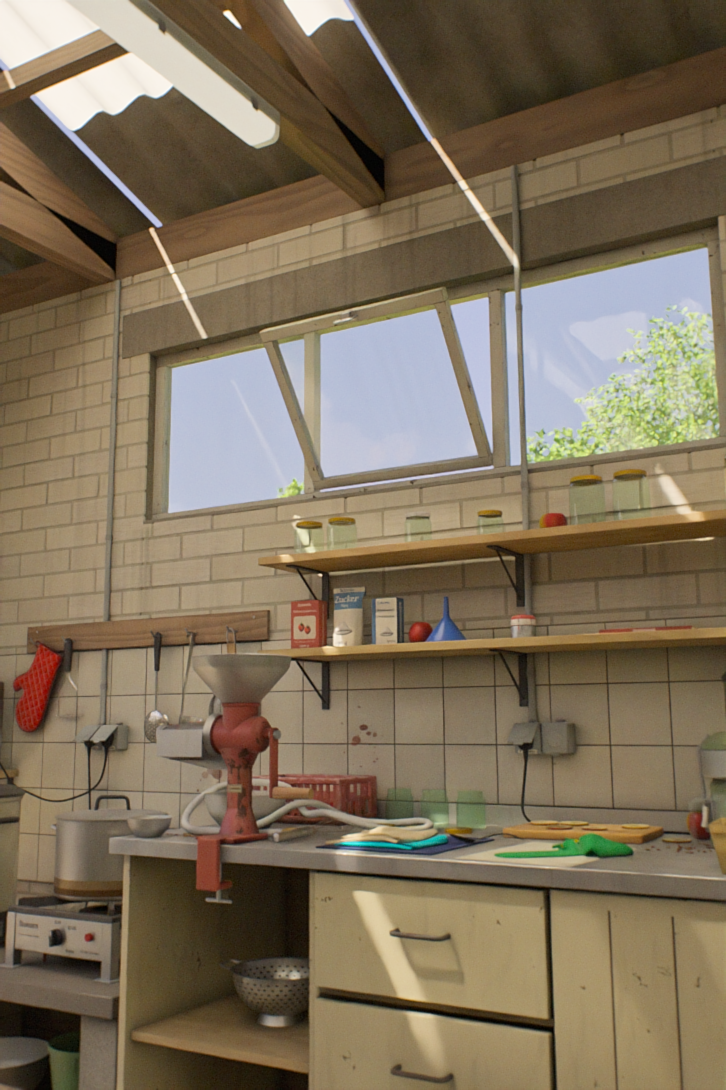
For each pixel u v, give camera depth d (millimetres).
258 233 3459
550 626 2738
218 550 3350
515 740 2635
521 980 1932
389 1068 2039
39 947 2714
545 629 2744
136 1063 2424
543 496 2811
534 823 2490
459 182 3088
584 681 2671
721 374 2659
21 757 3650
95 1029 2497
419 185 3161
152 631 3408
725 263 2650
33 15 3076
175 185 3661
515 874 1946
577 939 1891
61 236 3558
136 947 2458
